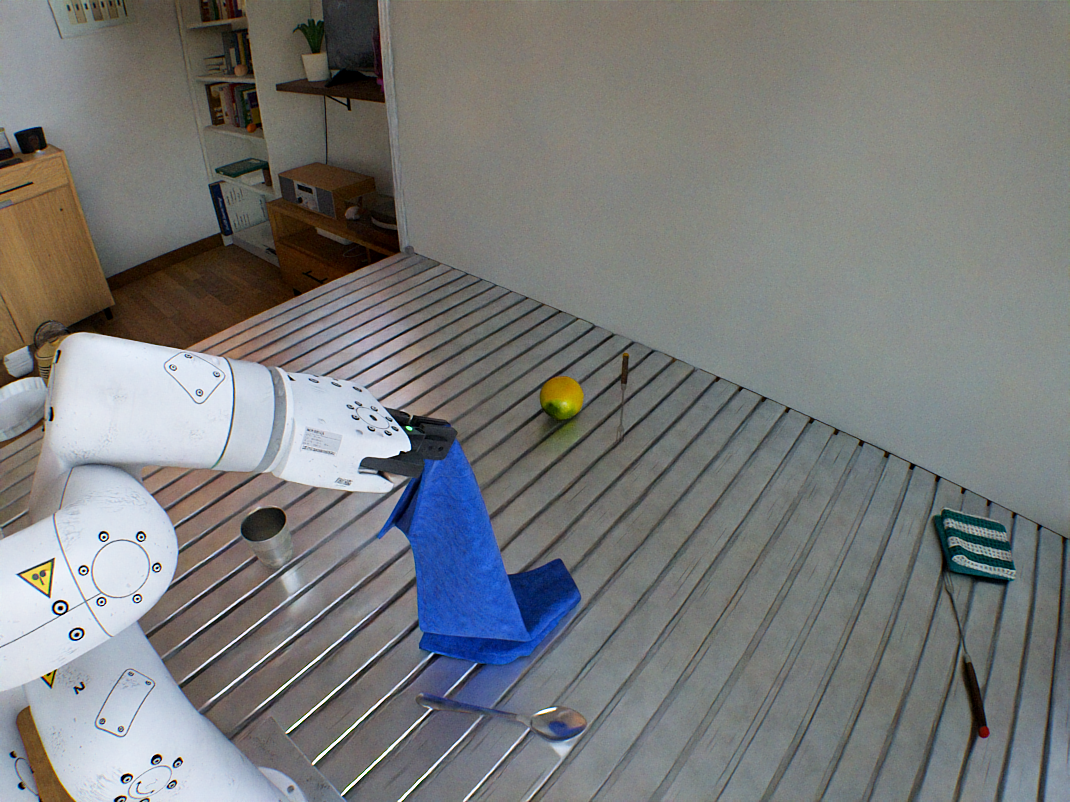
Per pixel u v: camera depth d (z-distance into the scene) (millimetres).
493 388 1091
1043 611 716
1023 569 777
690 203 1001
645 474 928
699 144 934
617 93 976
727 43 816
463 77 1163
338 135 2653
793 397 1060
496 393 1092
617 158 1044
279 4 2187
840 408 1008
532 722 612
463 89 1179
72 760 264
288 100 2457
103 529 248
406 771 564
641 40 897
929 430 915
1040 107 596
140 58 2472
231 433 339
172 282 2970
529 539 819
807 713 634
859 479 930
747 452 975
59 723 273
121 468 314
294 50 2356
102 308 2566
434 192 1396
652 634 707
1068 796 516
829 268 901
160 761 292
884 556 804
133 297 2839
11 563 214
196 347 1178
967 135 674
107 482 271
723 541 825
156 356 310
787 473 938
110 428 283
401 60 1242
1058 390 744
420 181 1407
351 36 1988
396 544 802
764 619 731
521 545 810
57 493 263
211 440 332
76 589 235
